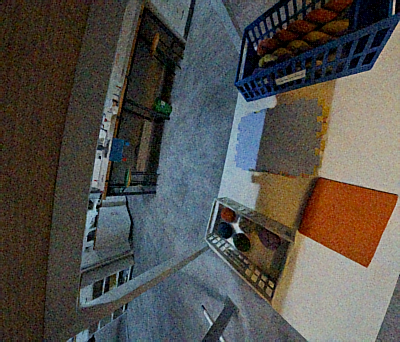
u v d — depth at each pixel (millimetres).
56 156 198
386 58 264
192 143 1205
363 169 280
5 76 80
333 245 287
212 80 1086
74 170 228
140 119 1907
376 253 246
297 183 388
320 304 300
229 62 940
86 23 202
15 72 88
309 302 318
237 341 592
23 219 130
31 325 170
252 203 499
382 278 233
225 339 644
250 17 823
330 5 296
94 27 210
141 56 1746
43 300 212
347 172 302
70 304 251
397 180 238
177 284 1082
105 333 2358
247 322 571
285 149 388
